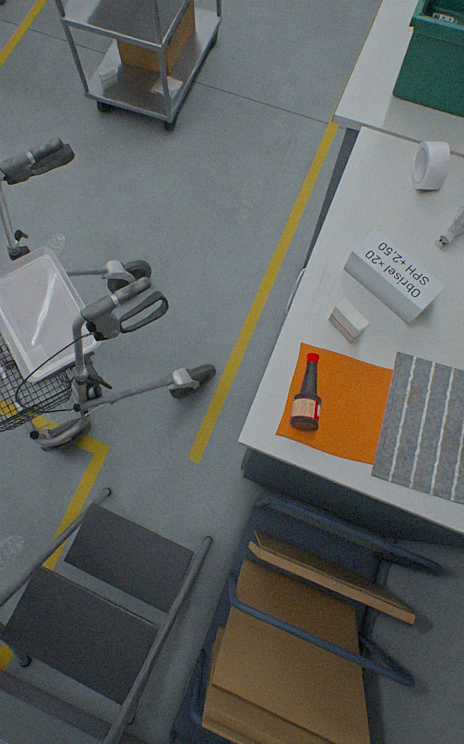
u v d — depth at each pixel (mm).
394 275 1048
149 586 1544
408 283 1042
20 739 1377
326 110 2425
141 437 1928
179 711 1616
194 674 1648
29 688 1640
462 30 1072
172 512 1842
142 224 2226
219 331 2064
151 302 1140
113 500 1856
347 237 1171
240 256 2173
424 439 1018
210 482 1875
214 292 2120
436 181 1146
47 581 1328
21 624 1297
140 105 2249
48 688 1668
